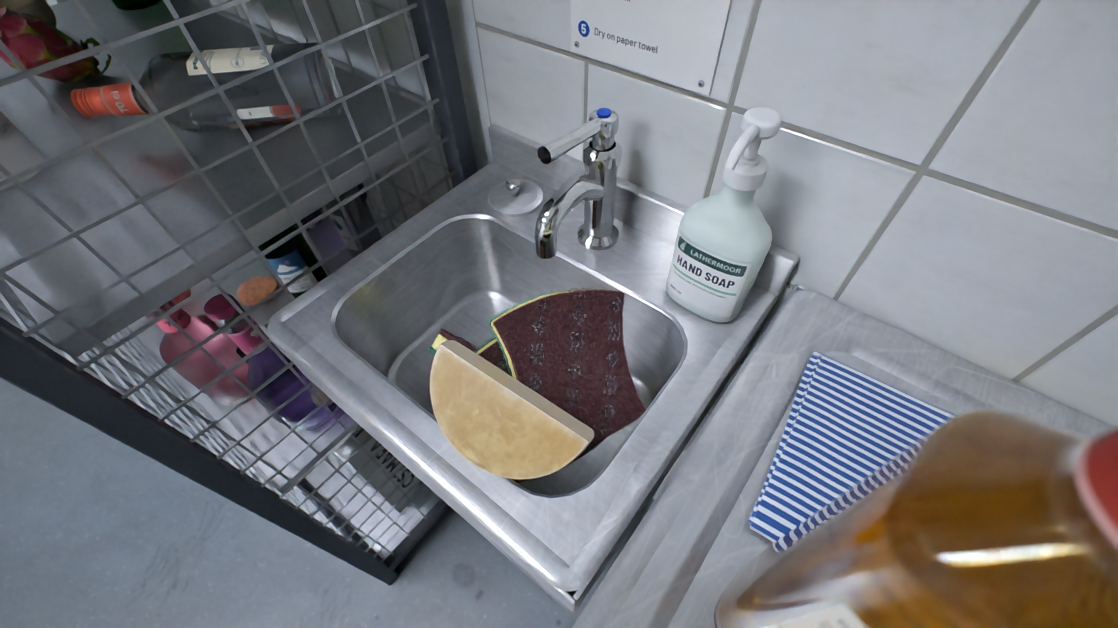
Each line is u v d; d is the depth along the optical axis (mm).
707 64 389
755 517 328
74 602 1109
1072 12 254
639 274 506
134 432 461
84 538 1194
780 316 432
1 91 662
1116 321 331
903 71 315
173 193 514
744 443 362
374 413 412
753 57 367
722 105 408
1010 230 335
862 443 360
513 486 373
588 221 511
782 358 406
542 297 391
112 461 1315
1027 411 372
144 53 725
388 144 561
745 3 346
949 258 372
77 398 408
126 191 518
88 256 458
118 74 685
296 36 786
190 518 1218
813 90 356
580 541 348
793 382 395
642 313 498
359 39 682
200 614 1089
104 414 431
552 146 383
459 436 369
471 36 544
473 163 654
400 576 1126
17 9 720
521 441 358
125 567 1152
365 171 550
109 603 1106
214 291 929
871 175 368
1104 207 297
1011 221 332
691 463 351
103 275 442
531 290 604
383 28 633
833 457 353
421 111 559
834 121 360
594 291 400
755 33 355
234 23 786
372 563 989
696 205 409
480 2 496
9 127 515
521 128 581
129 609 1098
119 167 546
